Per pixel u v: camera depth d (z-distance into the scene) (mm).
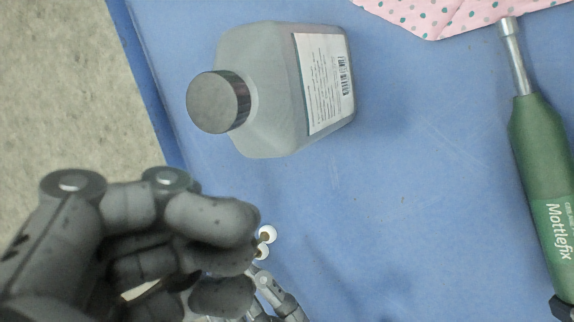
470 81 416
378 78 452
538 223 390
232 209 121
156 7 548
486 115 418
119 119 1788
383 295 510
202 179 583
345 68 434
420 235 474
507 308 453
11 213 2265
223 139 553
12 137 2110
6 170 2194
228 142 551
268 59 304
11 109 2062
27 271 84
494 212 436
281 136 318
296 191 526
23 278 82
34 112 1999
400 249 488
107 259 139
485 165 429
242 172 553
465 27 398
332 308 545
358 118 472
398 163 465
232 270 153
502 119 413
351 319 537
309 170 512
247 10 496
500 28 374
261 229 549
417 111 444
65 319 73
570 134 393
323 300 548
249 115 296
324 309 550
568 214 370
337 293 536
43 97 1949
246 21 500
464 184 441
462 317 476
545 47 385
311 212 524
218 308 159
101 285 143
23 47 1925
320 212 519
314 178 512
